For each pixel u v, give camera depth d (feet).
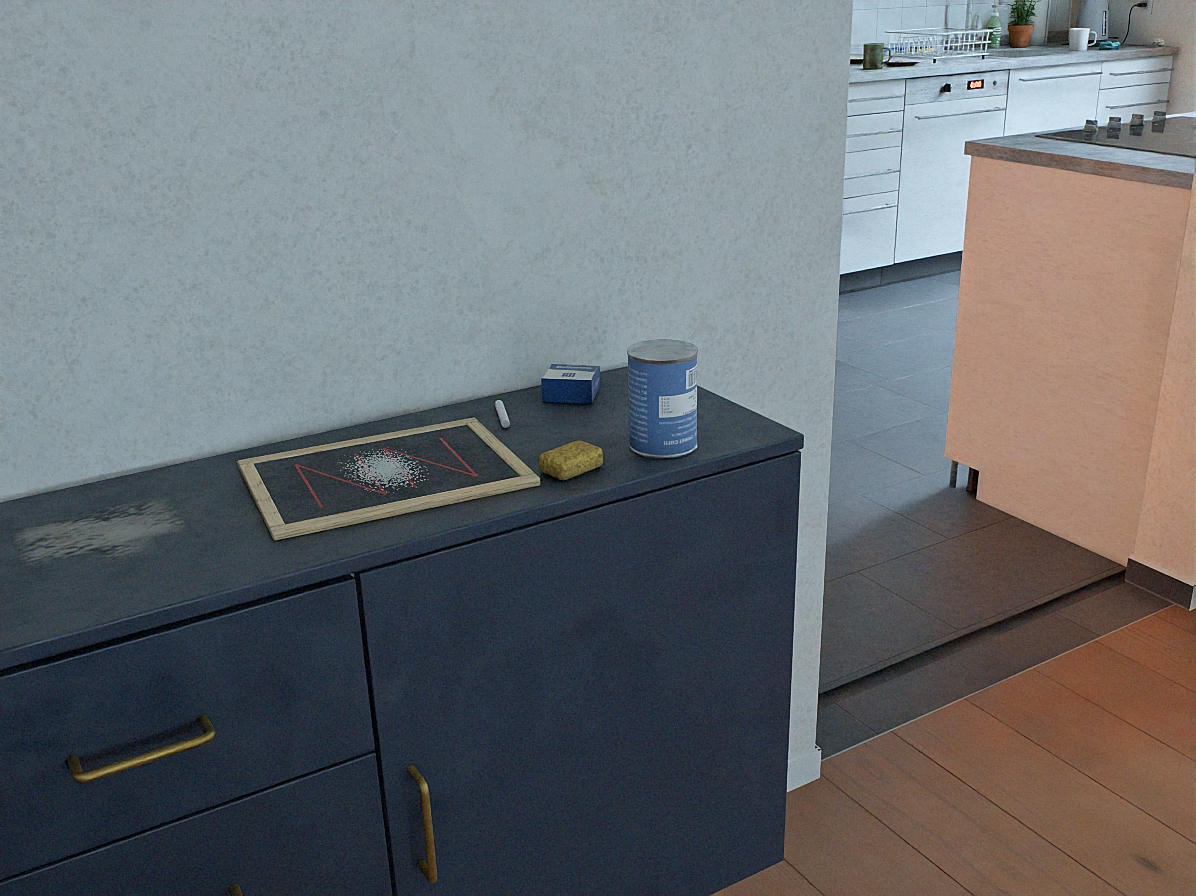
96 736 3.311
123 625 3.245
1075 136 9.427
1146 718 7.225
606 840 4.491
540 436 4.401
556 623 4.036
